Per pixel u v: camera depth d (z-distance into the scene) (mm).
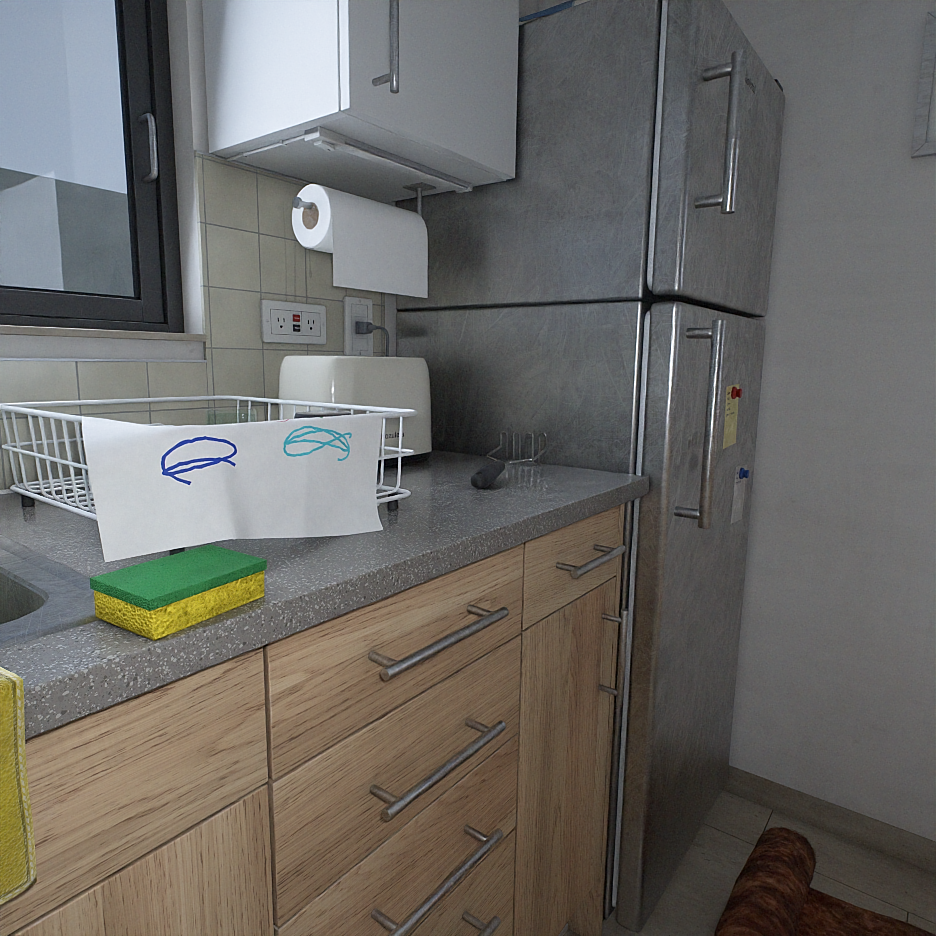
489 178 1160
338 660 605
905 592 1388
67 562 582
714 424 1044
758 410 1492
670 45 982
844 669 1477
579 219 1104
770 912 1164
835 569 1464
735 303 1259
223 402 1109
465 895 829
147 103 1027
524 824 937
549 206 1135
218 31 989
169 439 538
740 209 1218
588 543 1008
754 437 1489
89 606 474
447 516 776
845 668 1475
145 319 1061
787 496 1507
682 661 1231
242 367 1131
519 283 1190
